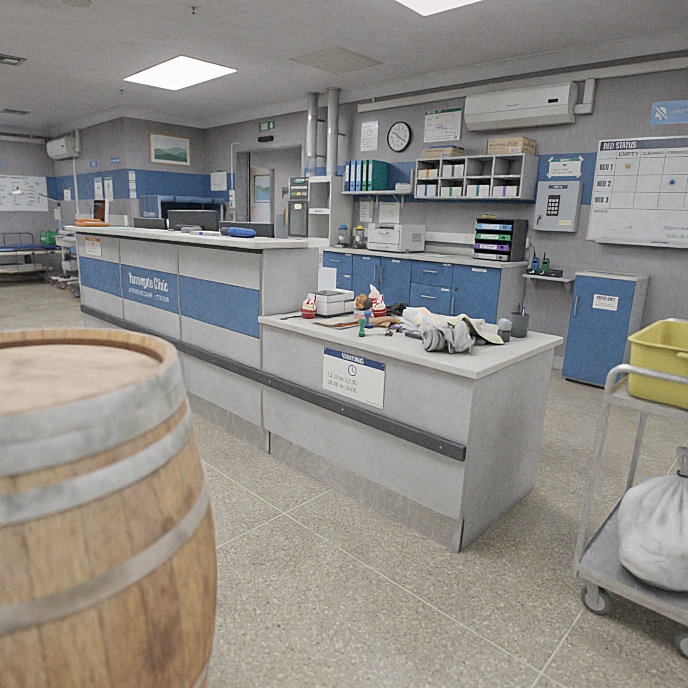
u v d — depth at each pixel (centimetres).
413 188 487.6
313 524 203.4
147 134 693.8
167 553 84.9
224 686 130.1
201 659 99.4
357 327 225.1
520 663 139.9
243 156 716.8
